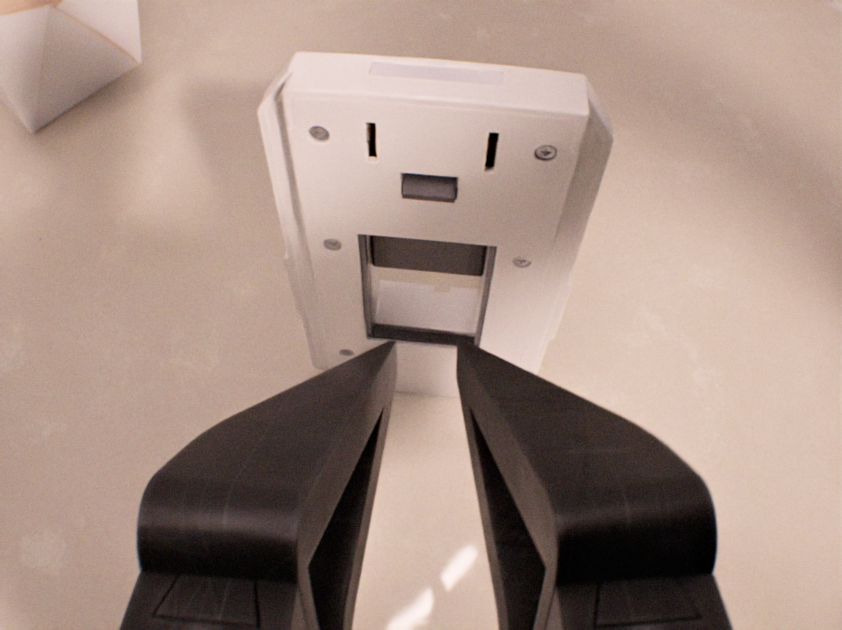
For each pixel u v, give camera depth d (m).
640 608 0.066
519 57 0.355
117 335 0.248
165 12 0.384
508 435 0.093
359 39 0.362
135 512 0.209
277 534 0.070
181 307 0.256
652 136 0.320
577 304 0.260
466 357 0.130
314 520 0.077
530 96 0.131
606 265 0.272
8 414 0.227
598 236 0.280
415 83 0.133
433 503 0.214
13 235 0.278
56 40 0.293
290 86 0.132
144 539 0.070
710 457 0.223
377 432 0.125
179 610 0.066
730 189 0.300
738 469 0.220
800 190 0.303
